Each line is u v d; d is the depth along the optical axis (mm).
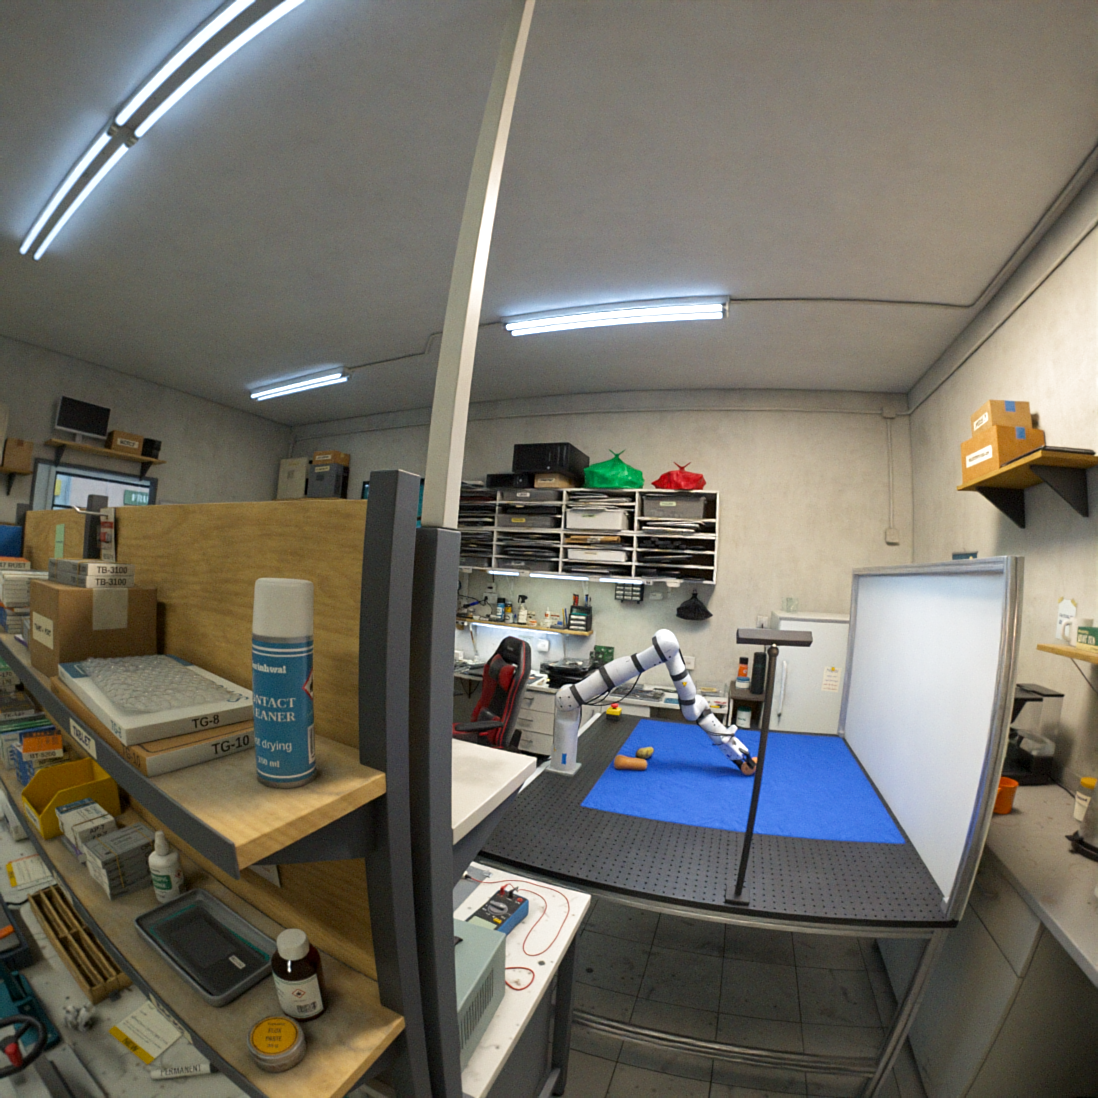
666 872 1082
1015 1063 543
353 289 2140
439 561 404
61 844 401
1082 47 495
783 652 2499
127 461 3036
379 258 1888
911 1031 895
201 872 459
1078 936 480
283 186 1349
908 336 2135
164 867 388
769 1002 1232
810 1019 1124
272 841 230
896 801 1300
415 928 390
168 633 493
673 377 3187
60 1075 253
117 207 1233
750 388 3225
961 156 972
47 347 2243
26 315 1796
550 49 894
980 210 1157
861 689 1930
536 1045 810
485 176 422
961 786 905
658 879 1052
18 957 374
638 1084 938
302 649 299
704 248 1749
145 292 1882
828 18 689
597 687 1691
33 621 378
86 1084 264
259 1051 234
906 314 1939
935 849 955
